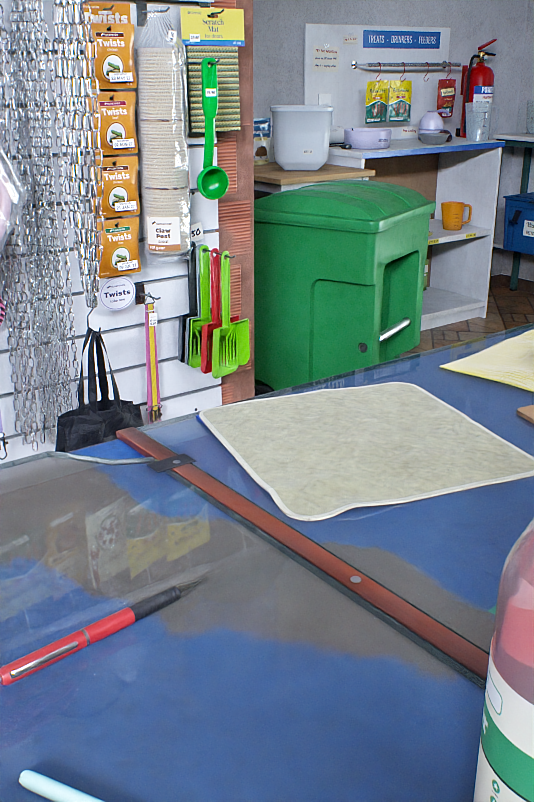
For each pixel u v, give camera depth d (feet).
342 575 1.834
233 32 6.471
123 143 5.995
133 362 6.907
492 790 1.047
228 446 2.415
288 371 9.774
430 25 13.804
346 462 2.315
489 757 1.047
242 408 2.671
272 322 9.683
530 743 0.972
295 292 9.406
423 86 13.993
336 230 8.921
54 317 6.389
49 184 5.815
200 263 6.655
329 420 2.584
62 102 6.010
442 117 13.968
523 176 15.591
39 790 1.277
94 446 2.495
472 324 14.284
